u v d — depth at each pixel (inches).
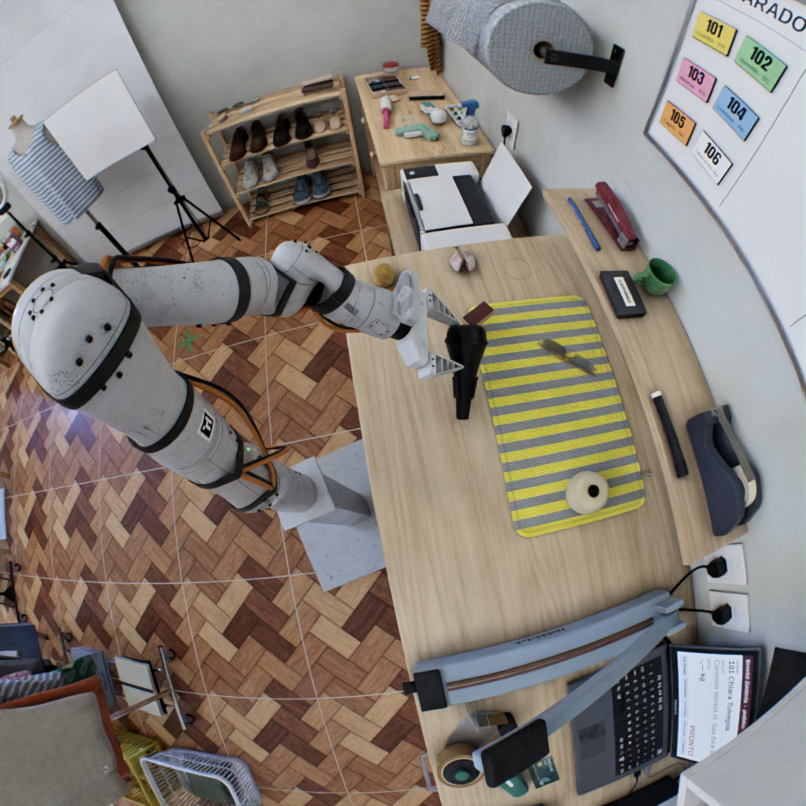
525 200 42.64
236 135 63.99
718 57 8.18
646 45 12.70
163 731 46.91
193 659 52.92
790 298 11.47
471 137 44.46
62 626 53.51
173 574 58.19
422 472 27.66
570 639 21.12
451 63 48.12
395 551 26.00
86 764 17.11
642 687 20.20
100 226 58.28
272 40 45.45
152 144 55.23
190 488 63.23
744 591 16.92
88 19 20.07
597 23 15.20
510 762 10.62
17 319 6.30
